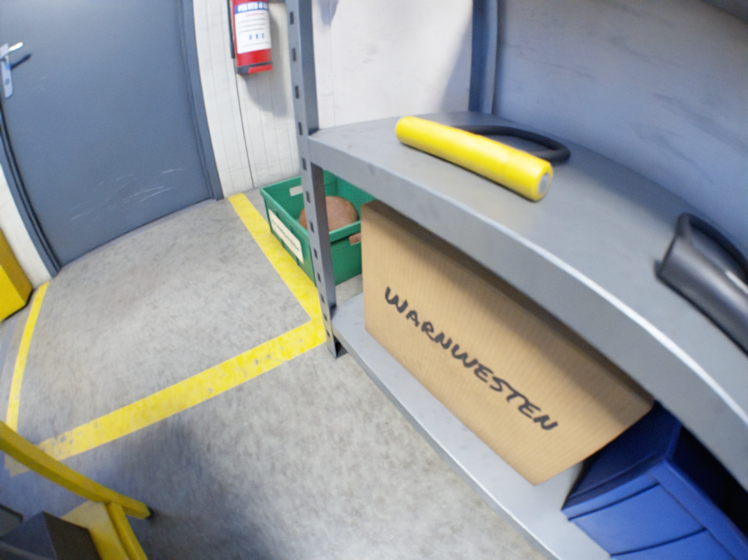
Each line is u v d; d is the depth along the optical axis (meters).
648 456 0.162
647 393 0.158
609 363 0.189
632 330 0.118
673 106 0.229
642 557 0.125
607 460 0.263
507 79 0.472
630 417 0.166
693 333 0.097
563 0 0.283
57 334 0.648
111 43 0.643
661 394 0.103
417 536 0.352
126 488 0.360
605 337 0.135
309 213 0.443
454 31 0.502
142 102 0.881
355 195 1.033
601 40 0.276
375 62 0.747
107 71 0.703
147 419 0.495
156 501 0.358
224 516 0.366
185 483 0.403
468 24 0.466
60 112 0.647
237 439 0.491
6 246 0.635
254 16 0.793
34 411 0.417
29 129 0.570
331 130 0.378
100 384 0.541
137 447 0.439
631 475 0.171
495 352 0.294
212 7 0.781
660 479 0.127
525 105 0.470
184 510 0.359
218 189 1.271
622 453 0.234
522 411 0.285
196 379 0.591
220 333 0.699
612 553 0.174
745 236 0.177
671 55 0.186
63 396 0.485
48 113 0.607
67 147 0.745
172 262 0.937
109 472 0.375
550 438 0.258
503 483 0.319
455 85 0.581
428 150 0.280
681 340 0.096
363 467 0.458
